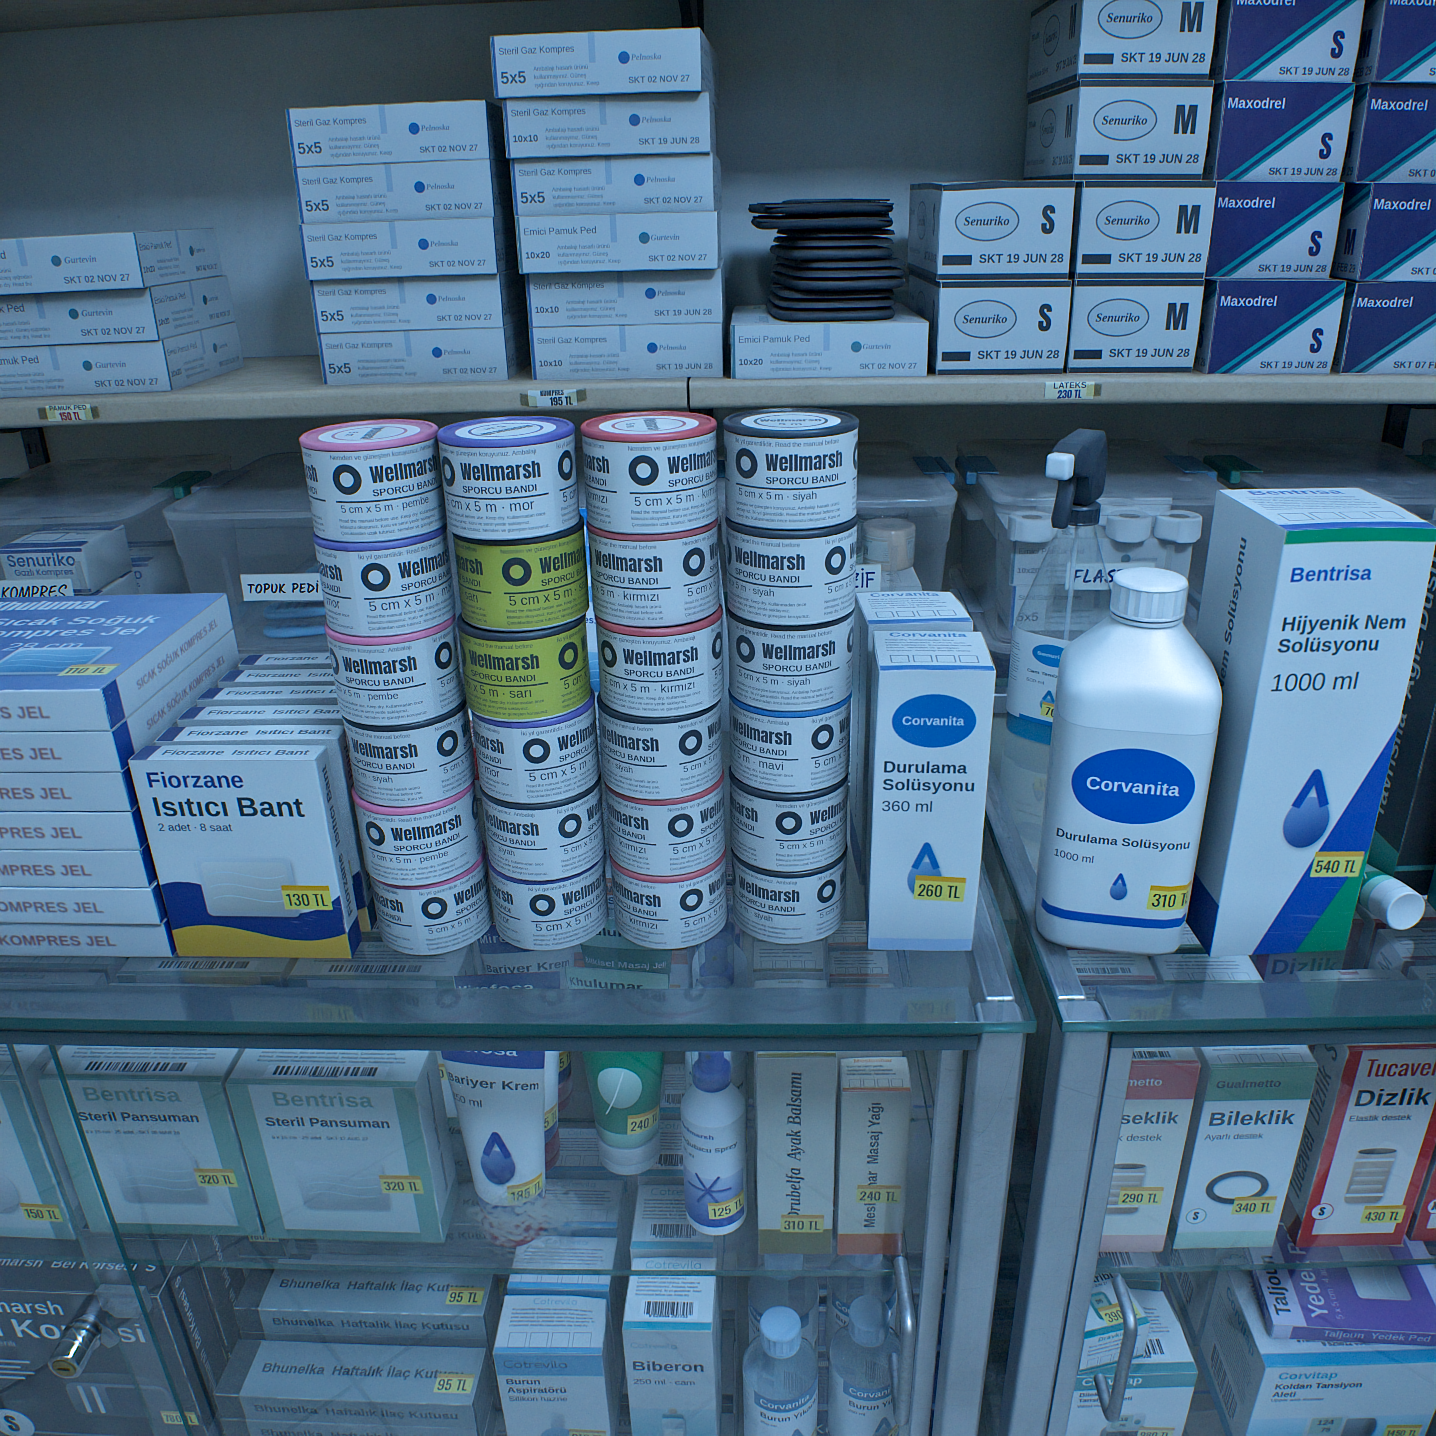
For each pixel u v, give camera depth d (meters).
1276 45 1.105
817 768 0.674
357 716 0.651
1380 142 1.127
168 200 1.441
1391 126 1.121
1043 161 1.271
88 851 0.683
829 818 0.691
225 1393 0.906
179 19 1.342
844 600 0.640
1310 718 0.632
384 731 0.652
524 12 1.350
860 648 0.741
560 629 0.638
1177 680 0.630
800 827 0.684
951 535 1.599
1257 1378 0.887
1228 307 1.160
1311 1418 0.896
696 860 0.697
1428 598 0.697
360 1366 0.930
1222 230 1.162
